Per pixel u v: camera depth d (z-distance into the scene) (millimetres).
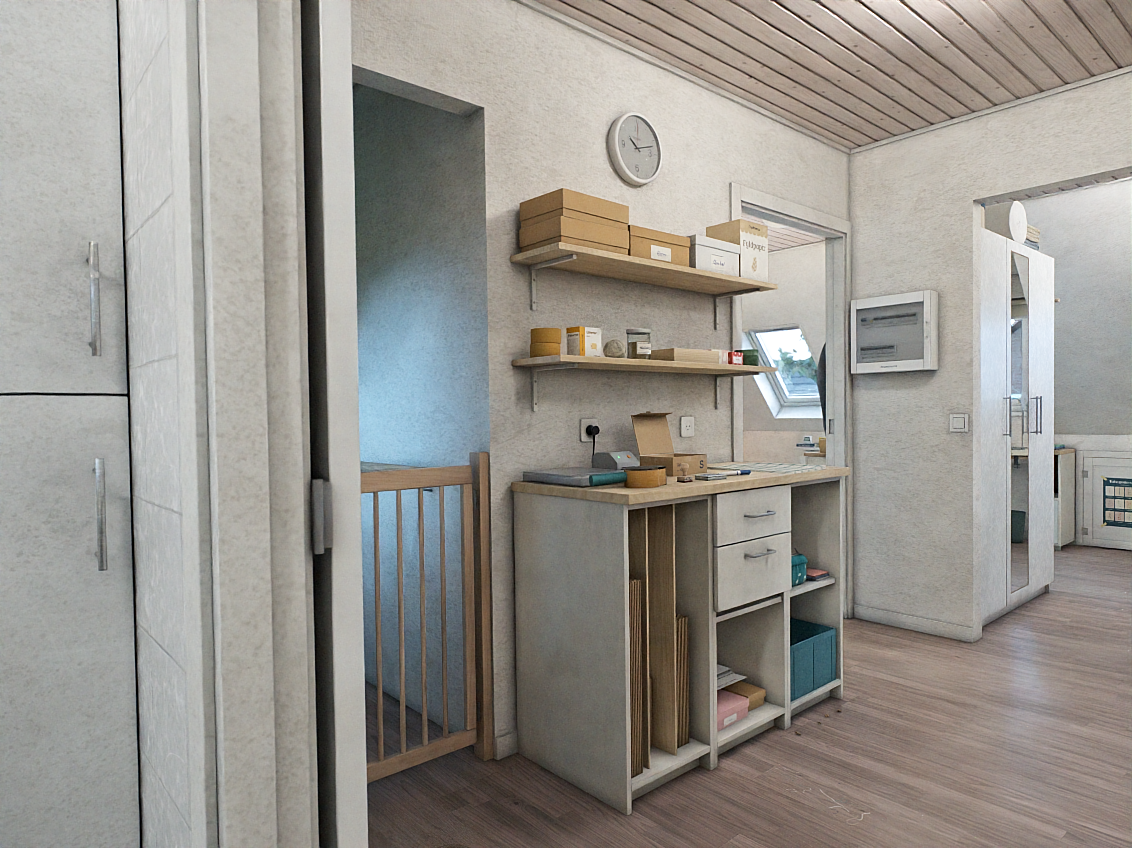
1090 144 3022
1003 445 3731
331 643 898
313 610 877
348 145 898
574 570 2131
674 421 2901
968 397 3406
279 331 835
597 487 2127
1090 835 1870
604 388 2639
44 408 1053
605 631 2037
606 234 2311
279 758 839
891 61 2840
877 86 3058
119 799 1120
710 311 3049
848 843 1849
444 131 2461
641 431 2596
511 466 2361
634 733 2049
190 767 841
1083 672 3016
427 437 2600
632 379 2737
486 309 2300
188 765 905
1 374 1020
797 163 3488
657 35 2620
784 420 7653
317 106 890
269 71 825
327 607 908
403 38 2091
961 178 3405
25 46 1035
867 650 3328
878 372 3681
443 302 2494
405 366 2710
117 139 1111
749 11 2482
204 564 795
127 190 1099
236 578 795
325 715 926
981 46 2732
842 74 2945
